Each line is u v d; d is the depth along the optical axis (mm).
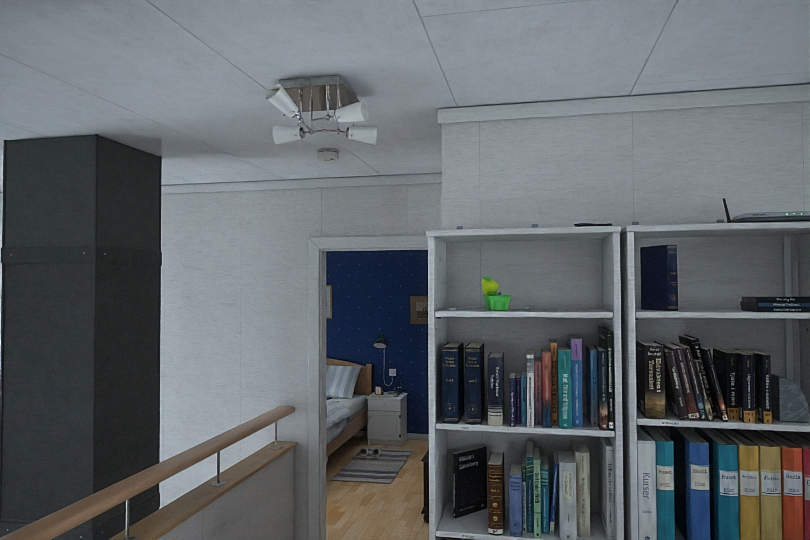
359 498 5176
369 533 4438
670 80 1917
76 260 2549
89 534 2503
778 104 1973
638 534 1771
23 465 2587
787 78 1903
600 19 1478
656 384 1773
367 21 1484
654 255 1893
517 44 1628
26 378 2595
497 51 1676
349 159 3081
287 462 3486
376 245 3509
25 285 2608
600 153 2088
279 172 3421
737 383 1757
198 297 3756
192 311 3763
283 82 1892
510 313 1862
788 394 1727
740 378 1744
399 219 3497
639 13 1446
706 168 2015
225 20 1475
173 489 3760
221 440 2798
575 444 1956
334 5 1399
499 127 2164
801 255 1918
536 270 2124
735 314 1727
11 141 2642
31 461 2579
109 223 2625
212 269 3741
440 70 1821
